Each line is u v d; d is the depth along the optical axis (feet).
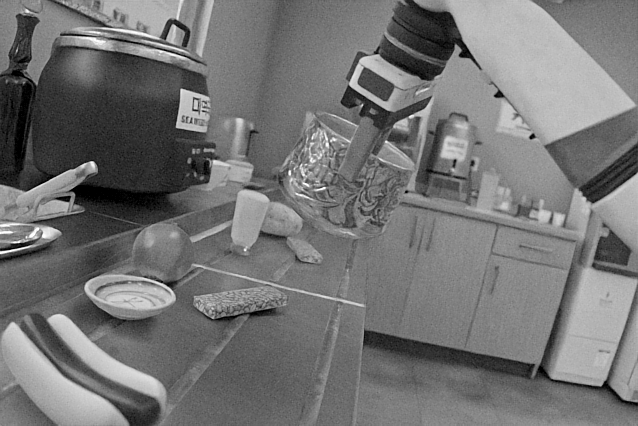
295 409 1.193
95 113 2.384
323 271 2.677
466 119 8.807
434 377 7.787
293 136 10.113
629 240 0.991
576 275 8.286
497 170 9.620
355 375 1.461
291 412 1.174
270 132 10.169
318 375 1.395
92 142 2.411
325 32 9.810
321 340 1.692
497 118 9.518
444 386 7.492
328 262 2.916
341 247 3.458
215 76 7.240
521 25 1.034
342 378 1.424
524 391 7.719
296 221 3.348
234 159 5.188
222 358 1.393
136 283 1.680
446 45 1.253
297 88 10.003
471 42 1.133
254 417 1.116
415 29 1.228
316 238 3.607
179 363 1.300
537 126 1.080
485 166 9.646
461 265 8.199
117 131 2.432
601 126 0.953
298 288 2.264
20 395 0.943
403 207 8.238
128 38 2.428
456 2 1.110
